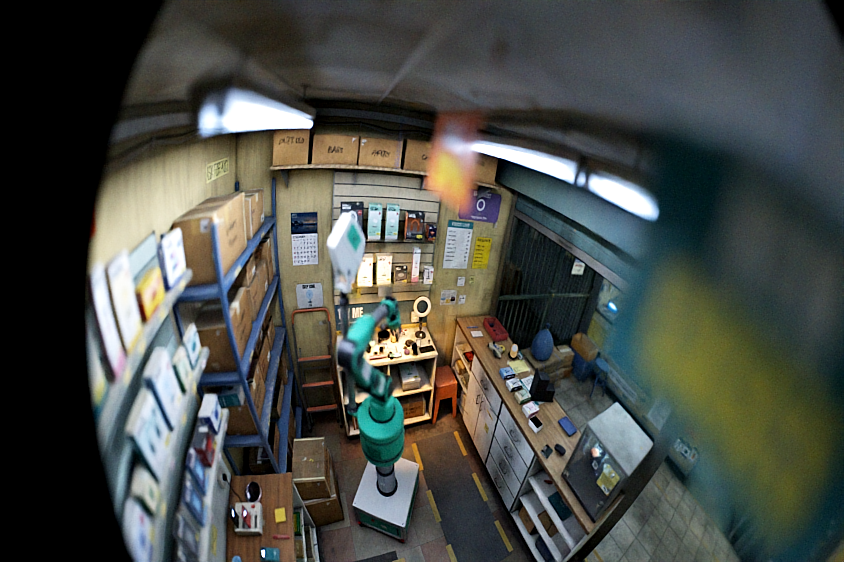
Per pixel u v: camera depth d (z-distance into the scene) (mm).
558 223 2221
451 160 658
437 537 1936
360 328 1076
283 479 1137
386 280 2147
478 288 3026
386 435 1450
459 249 2675
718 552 1877
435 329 2926
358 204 1747
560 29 305
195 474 418
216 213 640
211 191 827
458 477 2481
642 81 338
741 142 267
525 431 1975
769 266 100
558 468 1758
